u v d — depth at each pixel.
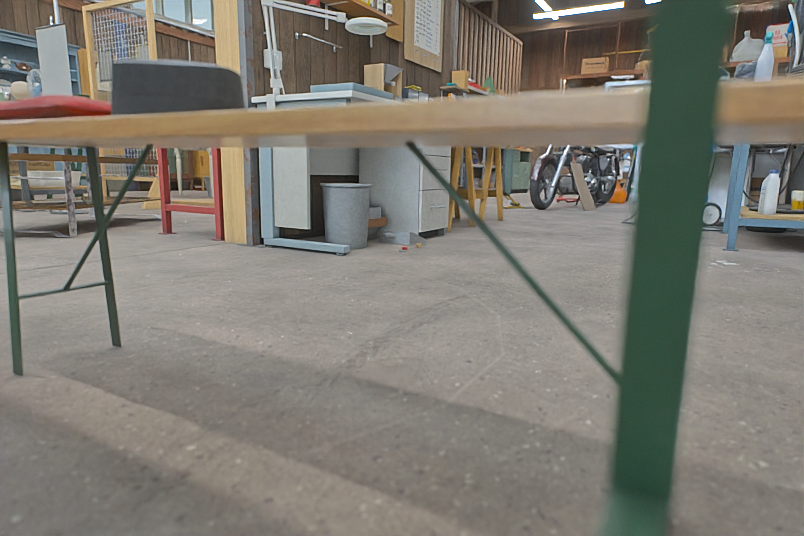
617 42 11.459
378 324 1.372
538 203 5.769
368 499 0.642
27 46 6.873
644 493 0.249
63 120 0.749
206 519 0.602
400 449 0.758
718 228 4.100
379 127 0.493
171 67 0.695
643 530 0.224
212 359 1.100
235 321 1.375
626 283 0.232
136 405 0.883
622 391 0.243
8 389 0.940
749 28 11.247
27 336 1.227
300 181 2.532
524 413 0.880
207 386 0.964
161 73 0.694
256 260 2.294
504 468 0.715
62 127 0.753
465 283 1.904
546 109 0.415
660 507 0.240
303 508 0.623
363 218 2.675
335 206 2.620
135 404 0.887
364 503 0.634
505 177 10.266
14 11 6.735
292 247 2.698
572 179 6.162
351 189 2.598
